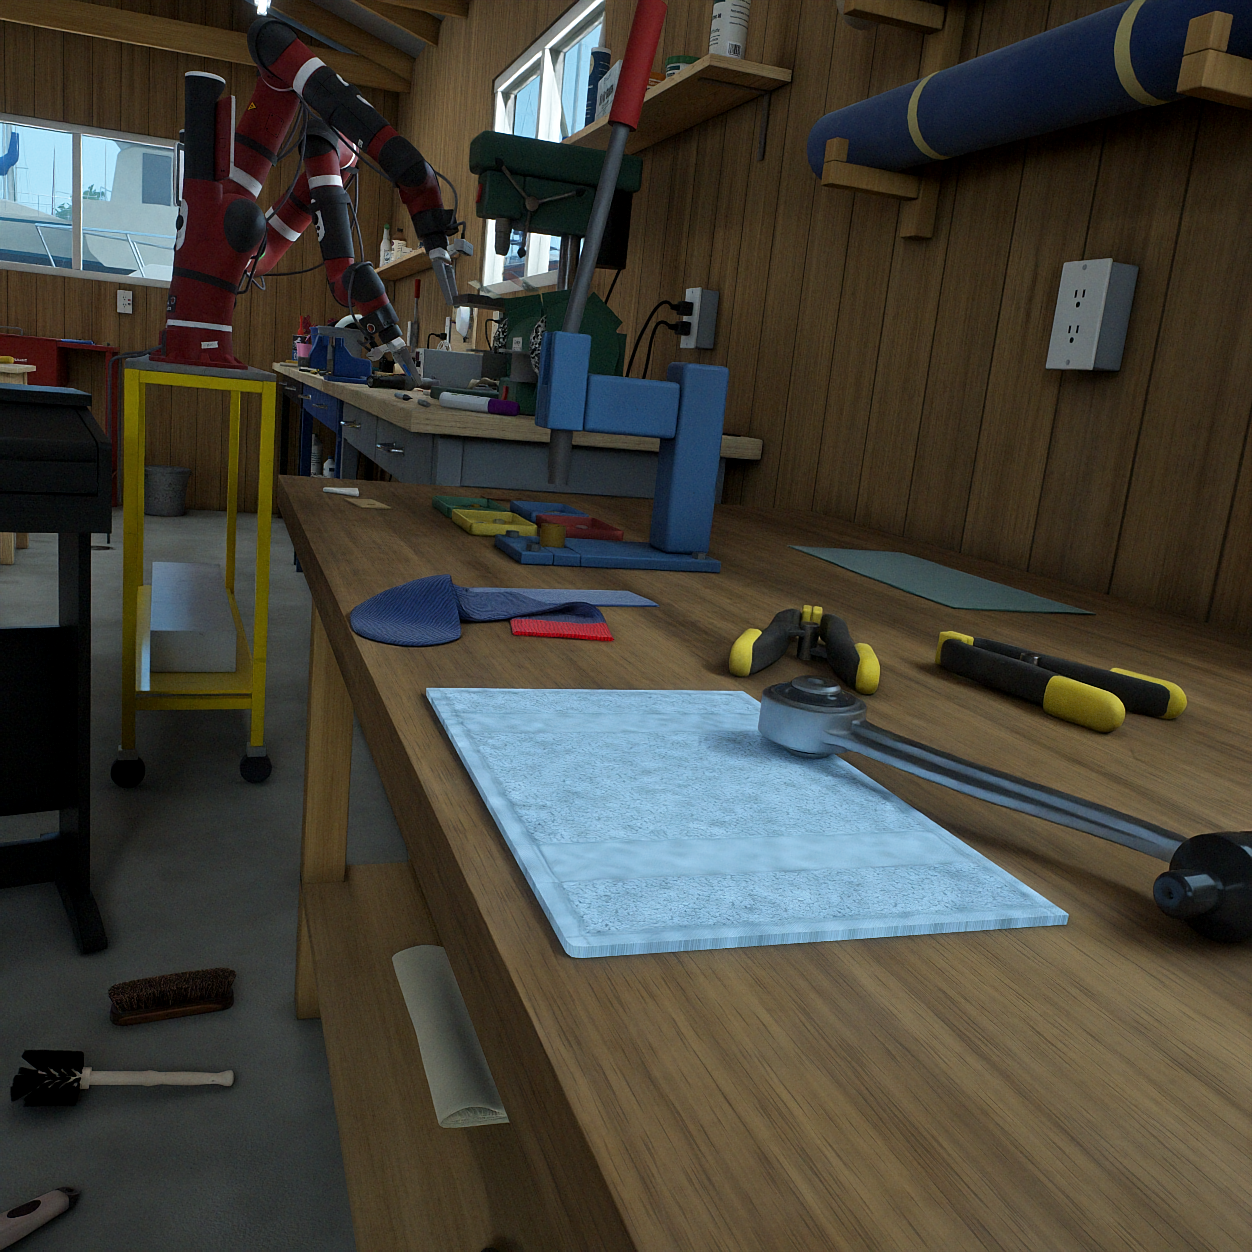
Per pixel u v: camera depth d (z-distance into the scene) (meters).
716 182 2.333
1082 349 1.272
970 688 0.751
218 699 2.531
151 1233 1.267
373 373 5.033
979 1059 0.315
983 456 1.502
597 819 0.449
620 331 2.868
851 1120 0.282
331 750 1.621
